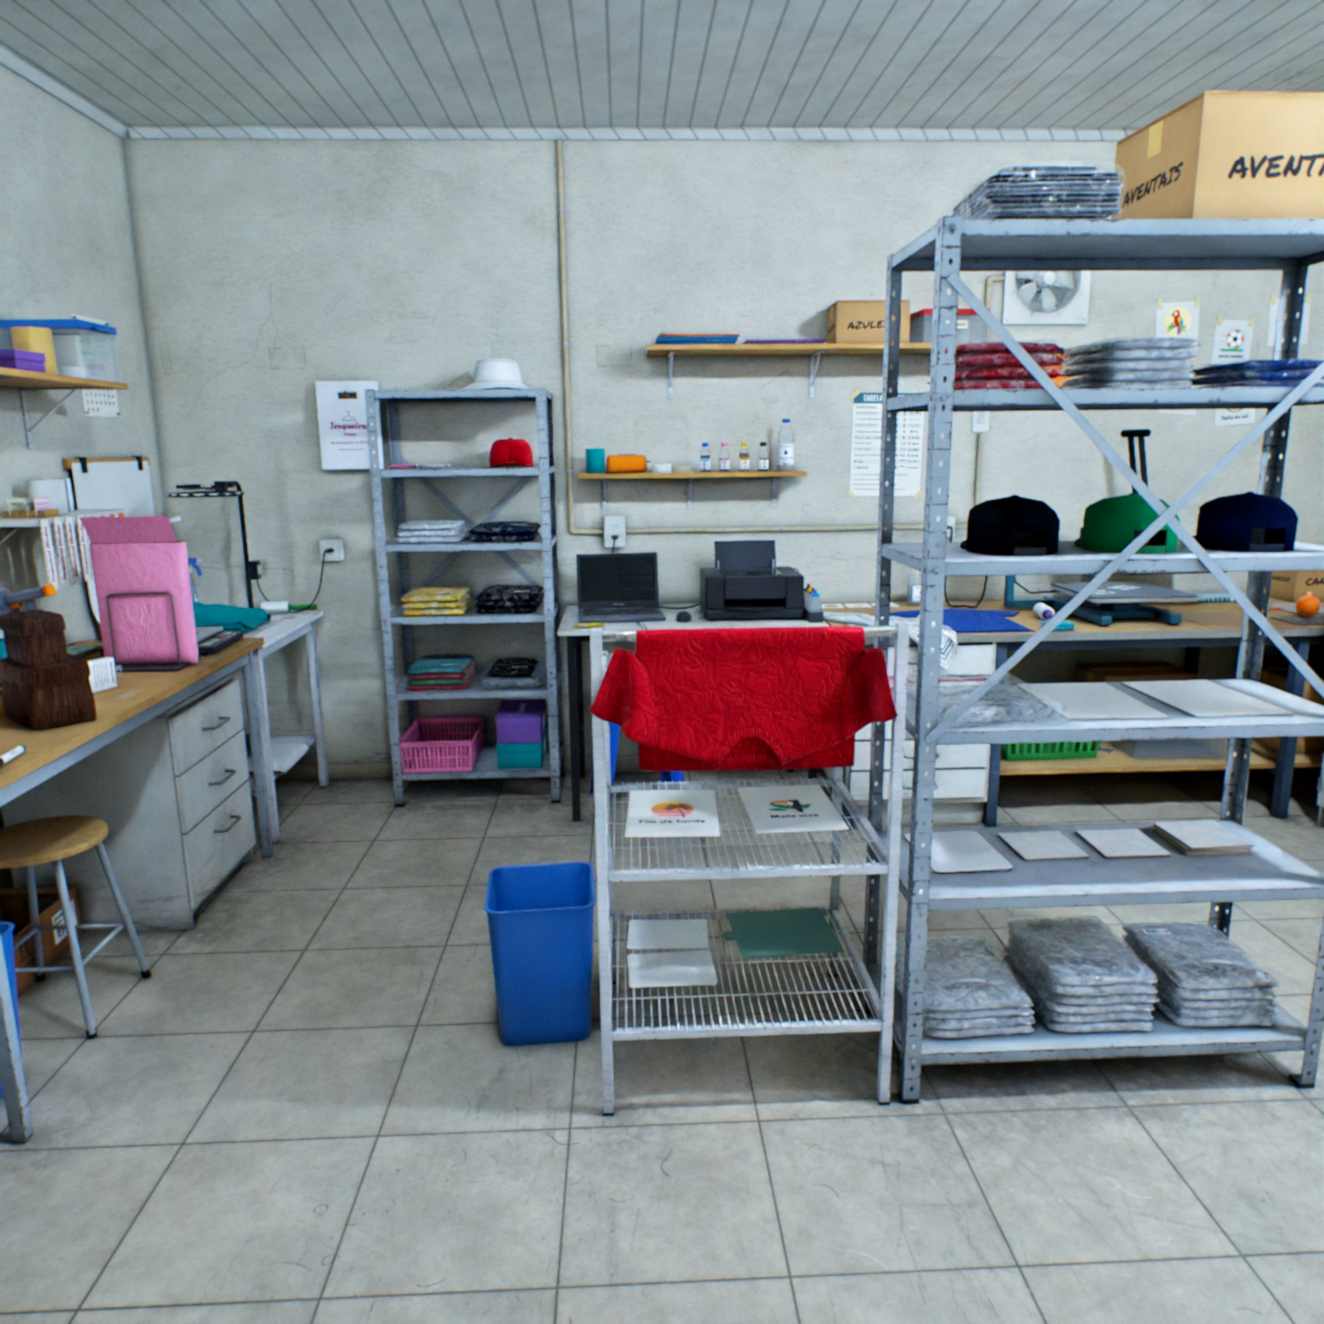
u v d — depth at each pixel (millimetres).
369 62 3095
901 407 2040
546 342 3933
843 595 4203
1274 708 2082
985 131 3812
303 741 4072
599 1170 1943
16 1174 1949
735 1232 1786
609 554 3948
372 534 4060
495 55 3051
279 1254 1748
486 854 3461
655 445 4036
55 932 2764
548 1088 2193
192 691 2866
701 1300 1645
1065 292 4110
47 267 3207
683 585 4163
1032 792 4015
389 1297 1657
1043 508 1977
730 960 2730
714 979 2253
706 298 3925
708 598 3699
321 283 3849
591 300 3907
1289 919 2929
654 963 2326
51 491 2983
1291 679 3615
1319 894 2068
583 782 4194
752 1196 1871
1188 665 4277
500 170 3792
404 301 3876
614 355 3955
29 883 2560
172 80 3227
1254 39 2992
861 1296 1649
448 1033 2404
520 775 3923
